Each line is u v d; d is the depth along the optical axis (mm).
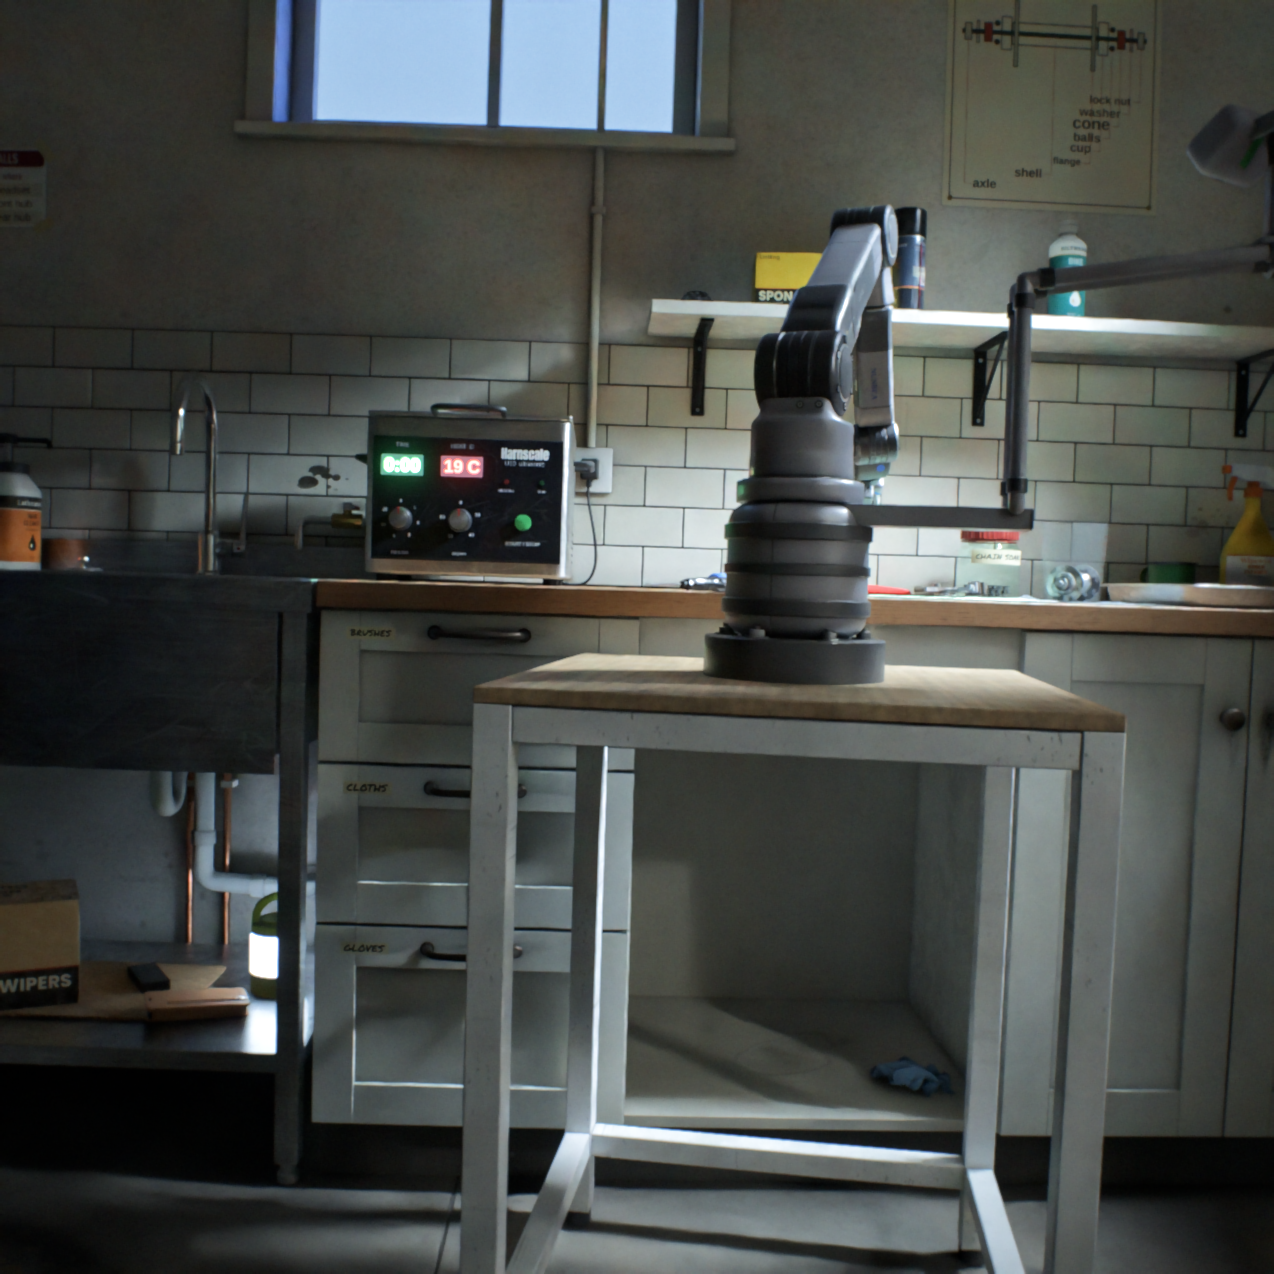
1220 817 1801
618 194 2317
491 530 1963
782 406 1351
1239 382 2346
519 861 1786
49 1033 1837
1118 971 1815
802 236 2328
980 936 1627
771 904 2358
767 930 2360
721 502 2336
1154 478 2355
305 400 2309
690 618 1789
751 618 1336
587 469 2148
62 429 2300
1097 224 2341
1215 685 1793
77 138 2288
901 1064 1956
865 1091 1933
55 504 2306
